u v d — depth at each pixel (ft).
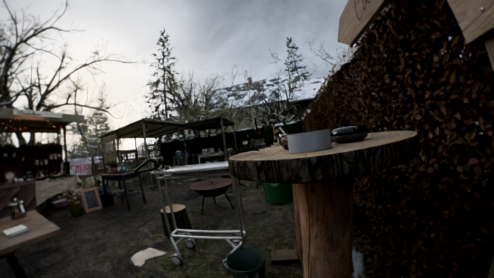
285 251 4.242
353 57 3.772
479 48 0.691
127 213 8.586
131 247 4.944
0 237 0.903
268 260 4.145
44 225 1.599
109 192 10.372
